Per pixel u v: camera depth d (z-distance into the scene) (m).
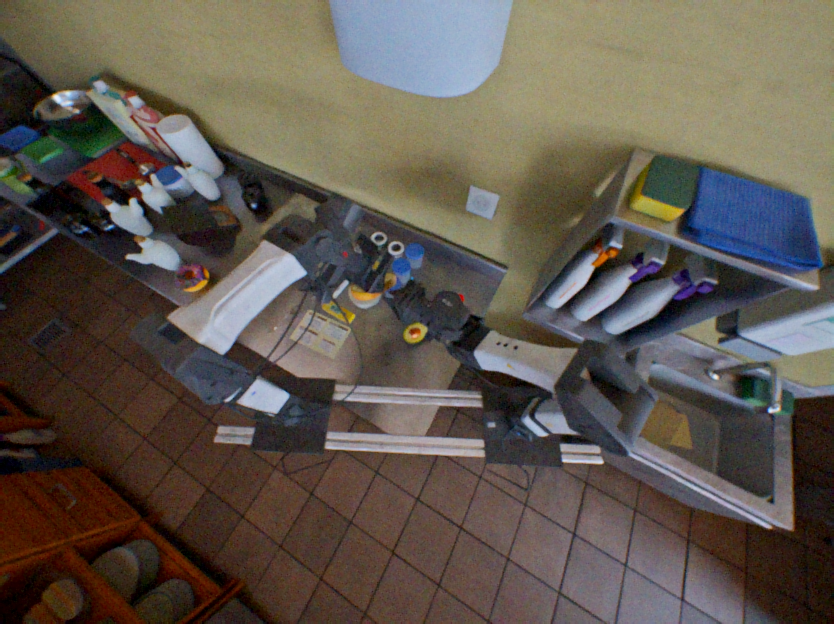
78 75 1.276
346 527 1.341
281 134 0.905
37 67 1.431
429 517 1.354
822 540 1.303
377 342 0.848
